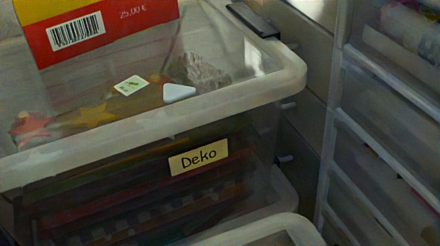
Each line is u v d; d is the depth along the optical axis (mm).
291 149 681
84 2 476
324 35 488
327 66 503
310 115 583
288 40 577
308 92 569
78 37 494
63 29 478
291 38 567
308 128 601
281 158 683
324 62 506
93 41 508
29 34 457
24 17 445
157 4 534
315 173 623
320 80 528
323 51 501
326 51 494
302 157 650
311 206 673
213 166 520
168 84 431
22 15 442
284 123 677
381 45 390
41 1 447
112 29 515
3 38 588
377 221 537
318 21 491
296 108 619
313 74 541
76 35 491
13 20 580
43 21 459
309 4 498
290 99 629
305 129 611
